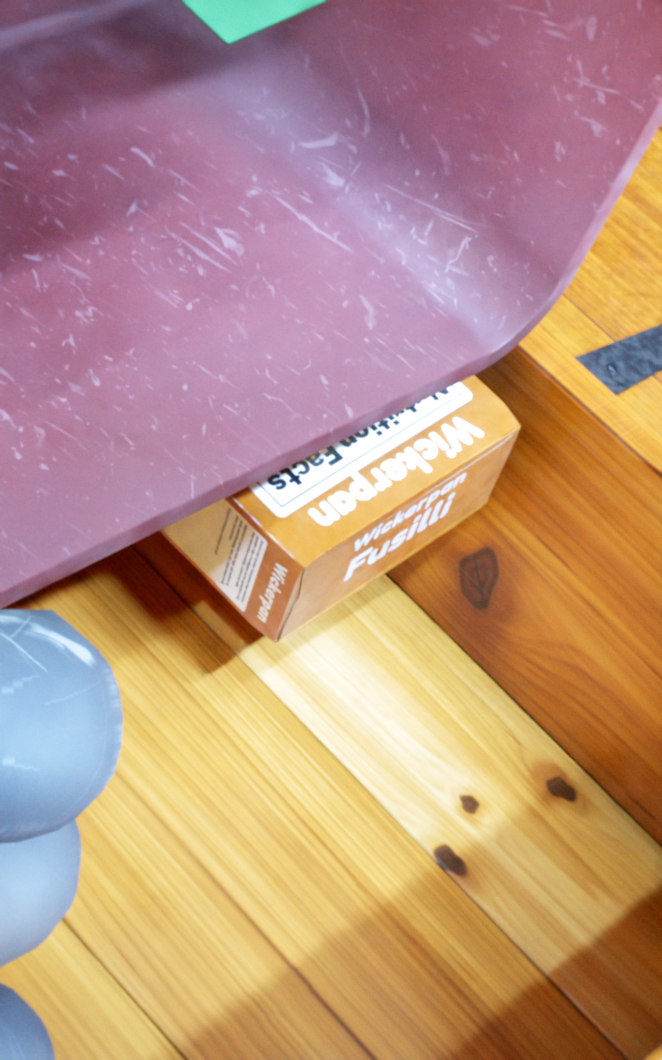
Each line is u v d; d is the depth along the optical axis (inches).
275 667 35.70
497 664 37.29
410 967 32.52
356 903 32.96
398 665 36.85
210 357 28.38
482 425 33.75
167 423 27.38
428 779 35.30
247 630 36.04
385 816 34.39
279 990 31.31
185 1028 30.26
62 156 29.62
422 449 33.20
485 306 30.88
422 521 33.85
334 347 29.41
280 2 20.05
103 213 29.25
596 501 34.91
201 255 29.50
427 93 30.55
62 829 7.50
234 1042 30.41
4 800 6.21
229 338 28.73
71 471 26.30
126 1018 30.00
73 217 28.98
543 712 36.97
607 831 36.06
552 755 36.79
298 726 35.00
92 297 28.21
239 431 27.78
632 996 33.81
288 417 28.27
